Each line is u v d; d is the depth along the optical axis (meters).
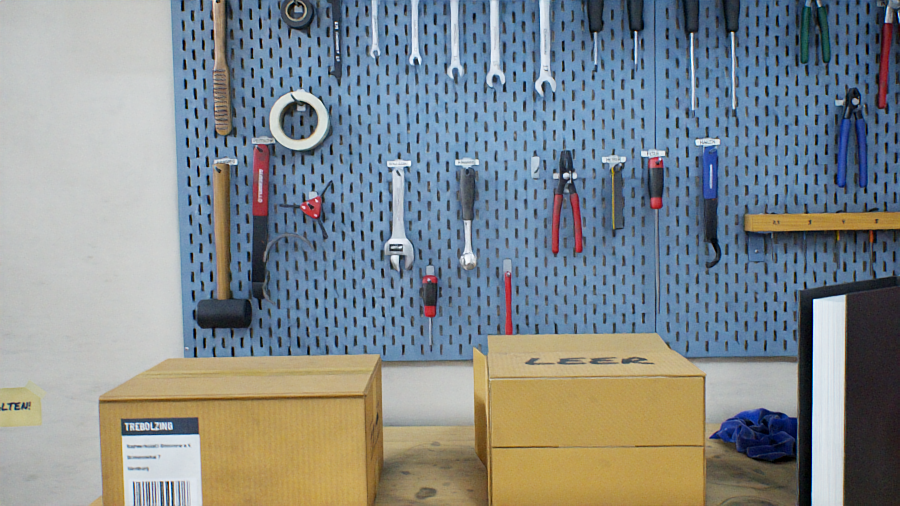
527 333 1.589
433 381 1.617
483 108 1.565
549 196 1.572
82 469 1.649
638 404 1.110
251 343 1.606
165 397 1.080
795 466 1.319
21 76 1.604
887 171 1.567
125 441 1.086
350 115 1.590
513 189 1.573
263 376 1.191
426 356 1.598
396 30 1.561
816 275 1.583
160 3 1.587
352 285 1.594
